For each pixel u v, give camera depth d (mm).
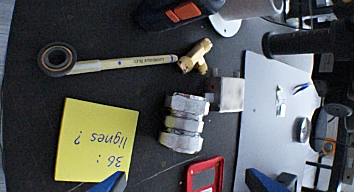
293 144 493
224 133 331
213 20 296
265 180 88
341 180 1039
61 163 184
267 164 416
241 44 349
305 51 262
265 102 396
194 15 171
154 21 209
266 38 296
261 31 387
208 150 311
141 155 245
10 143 162
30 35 170
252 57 364
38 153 178
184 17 179
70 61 177
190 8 166
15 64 163
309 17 539
